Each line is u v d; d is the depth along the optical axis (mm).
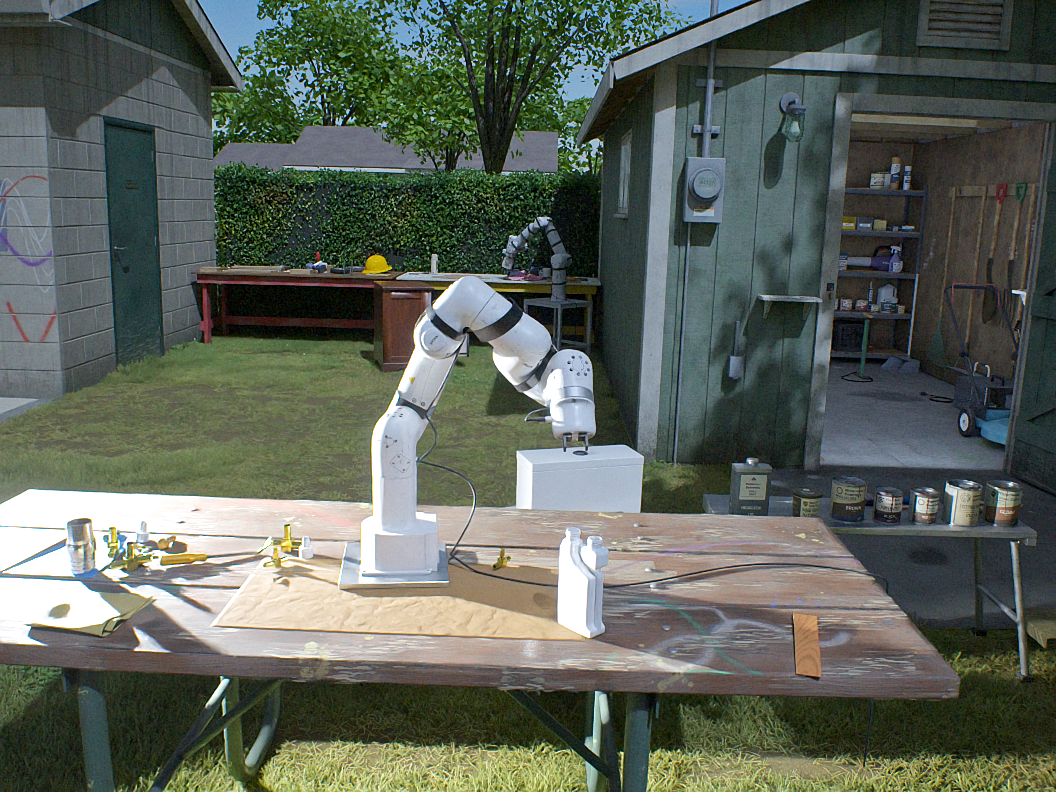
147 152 7610
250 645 1367
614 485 2570
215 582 1589
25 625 1397
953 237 7977
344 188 9219
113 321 7084
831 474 5057
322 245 9339
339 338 9302
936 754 2418
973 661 2900
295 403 6412
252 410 6204
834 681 1330
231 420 5904
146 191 7625
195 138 8619
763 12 4457
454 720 2519
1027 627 2959
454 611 1509
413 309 7624
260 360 7931
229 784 2210
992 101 4696
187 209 8500
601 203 9070
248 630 1415
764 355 5009
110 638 1369
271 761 2285
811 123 4754
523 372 1600
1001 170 7130
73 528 1572
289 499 4357
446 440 5575
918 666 1360
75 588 1539
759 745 2451
